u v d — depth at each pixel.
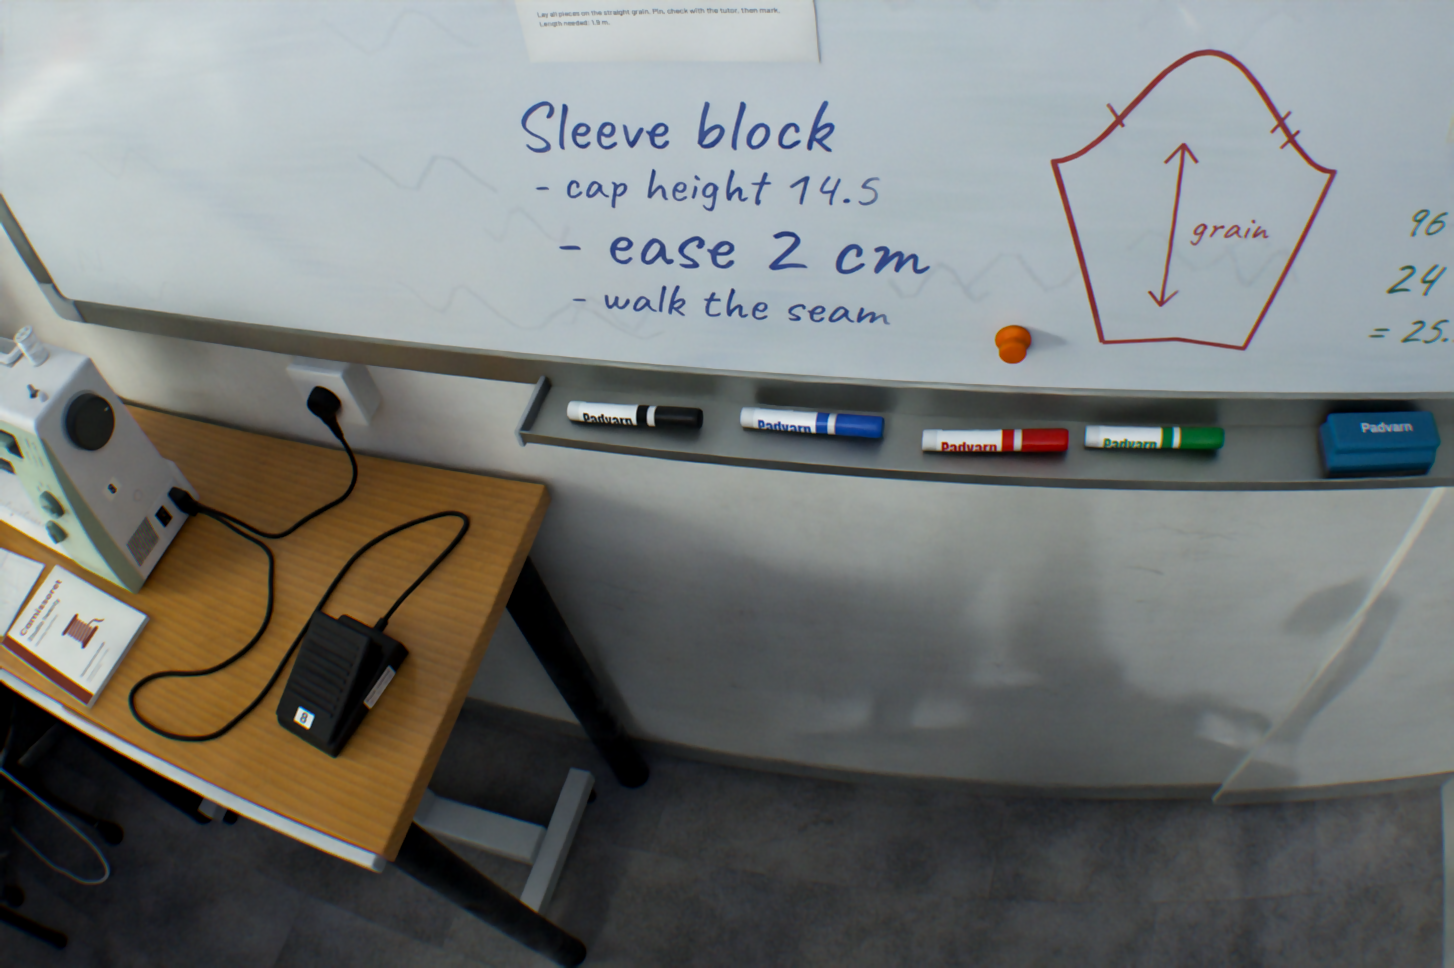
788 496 1.030
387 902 1.489
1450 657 0.899
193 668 0.977
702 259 0.800
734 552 1.133
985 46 0.609
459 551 1.064
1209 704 1.117
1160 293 0.685
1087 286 0.702
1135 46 0.573
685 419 0.865
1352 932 1.007
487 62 0.735
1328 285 0.628
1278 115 0.562
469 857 1.555
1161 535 0.910
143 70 0.854
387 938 1.426
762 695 1.390
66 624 1.035
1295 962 1.013
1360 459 0.648
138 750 1.092
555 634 1.265
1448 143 0.521
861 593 1.121
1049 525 0.946
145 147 0.926
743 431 0.865
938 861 1.392
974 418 0.819
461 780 1.693
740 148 0.720
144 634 1.022
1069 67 0.598
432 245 0.885
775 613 1.206
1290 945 1.042
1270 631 0.973
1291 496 0.821
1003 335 0.749
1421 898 0.991
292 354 1.069
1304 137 0.565
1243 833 1.245
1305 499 0.818
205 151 0.899
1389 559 0.837
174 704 0.938
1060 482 0.738
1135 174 0.631
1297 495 0.818
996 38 0.603
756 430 0.863
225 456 1.247
